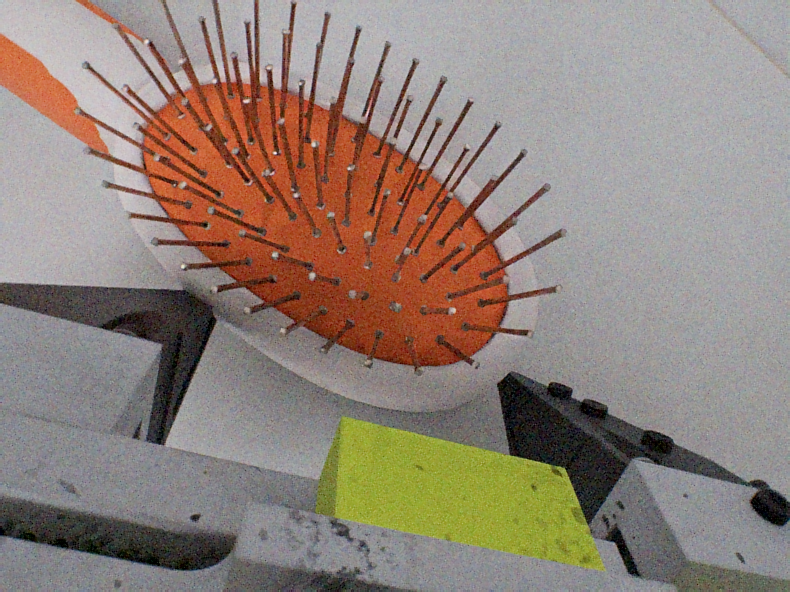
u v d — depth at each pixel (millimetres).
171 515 60
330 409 172
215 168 138
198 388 171
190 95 147
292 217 133
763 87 225
